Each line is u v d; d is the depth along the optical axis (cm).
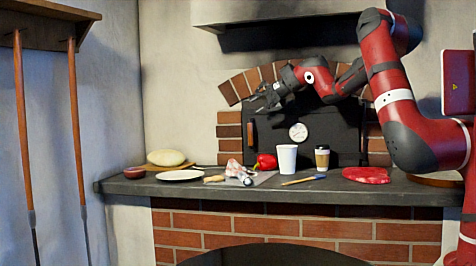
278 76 181.8
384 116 101.6
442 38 159.3
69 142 154.9
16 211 128.9
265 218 152.2
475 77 93.6
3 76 124.0
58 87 148.8
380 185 139.8
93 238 167.7
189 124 199.4
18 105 120.1
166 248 167.3
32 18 131.7
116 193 163.7
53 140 146.5
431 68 162.2
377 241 140.1
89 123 166.6
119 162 187.2
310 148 179.6
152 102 204.4
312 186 144.0
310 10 148.0
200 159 199.6
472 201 94.8
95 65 170.2
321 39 175.1
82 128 162.4
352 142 173.5
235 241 157.1
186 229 163.3
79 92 160.4
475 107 94.8
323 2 146.2
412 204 128.4
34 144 137.4
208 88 194.2
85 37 163.5
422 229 134.7
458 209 130.2
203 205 159.6
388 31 109.3
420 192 127.5
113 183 163.9
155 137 206.1
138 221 170.1
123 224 172.8
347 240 143.4
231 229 157.1
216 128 193.9
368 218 140.2
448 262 100.0
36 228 137.3
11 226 126.5
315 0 147.0
